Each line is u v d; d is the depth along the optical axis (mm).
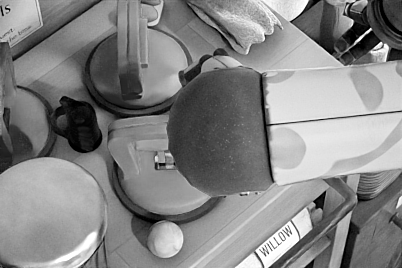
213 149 540
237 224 1028
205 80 554
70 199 871
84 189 881
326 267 1409
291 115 539
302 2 1378
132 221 1031
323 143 540
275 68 1136
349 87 542
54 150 1079
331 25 1455
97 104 1111
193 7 1173
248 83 549
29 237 852
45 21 1165
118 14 1051
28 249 849
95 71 1111
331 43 1491
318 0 1633
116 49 1119
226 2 1134
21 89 1101
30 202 867
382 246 1553
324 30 1474
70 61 1144
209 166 544
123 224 1029
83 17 1180
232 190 553
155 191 1021
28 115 1073
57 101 1114
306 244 1081
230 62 883
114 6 1188
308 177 557
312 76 551
